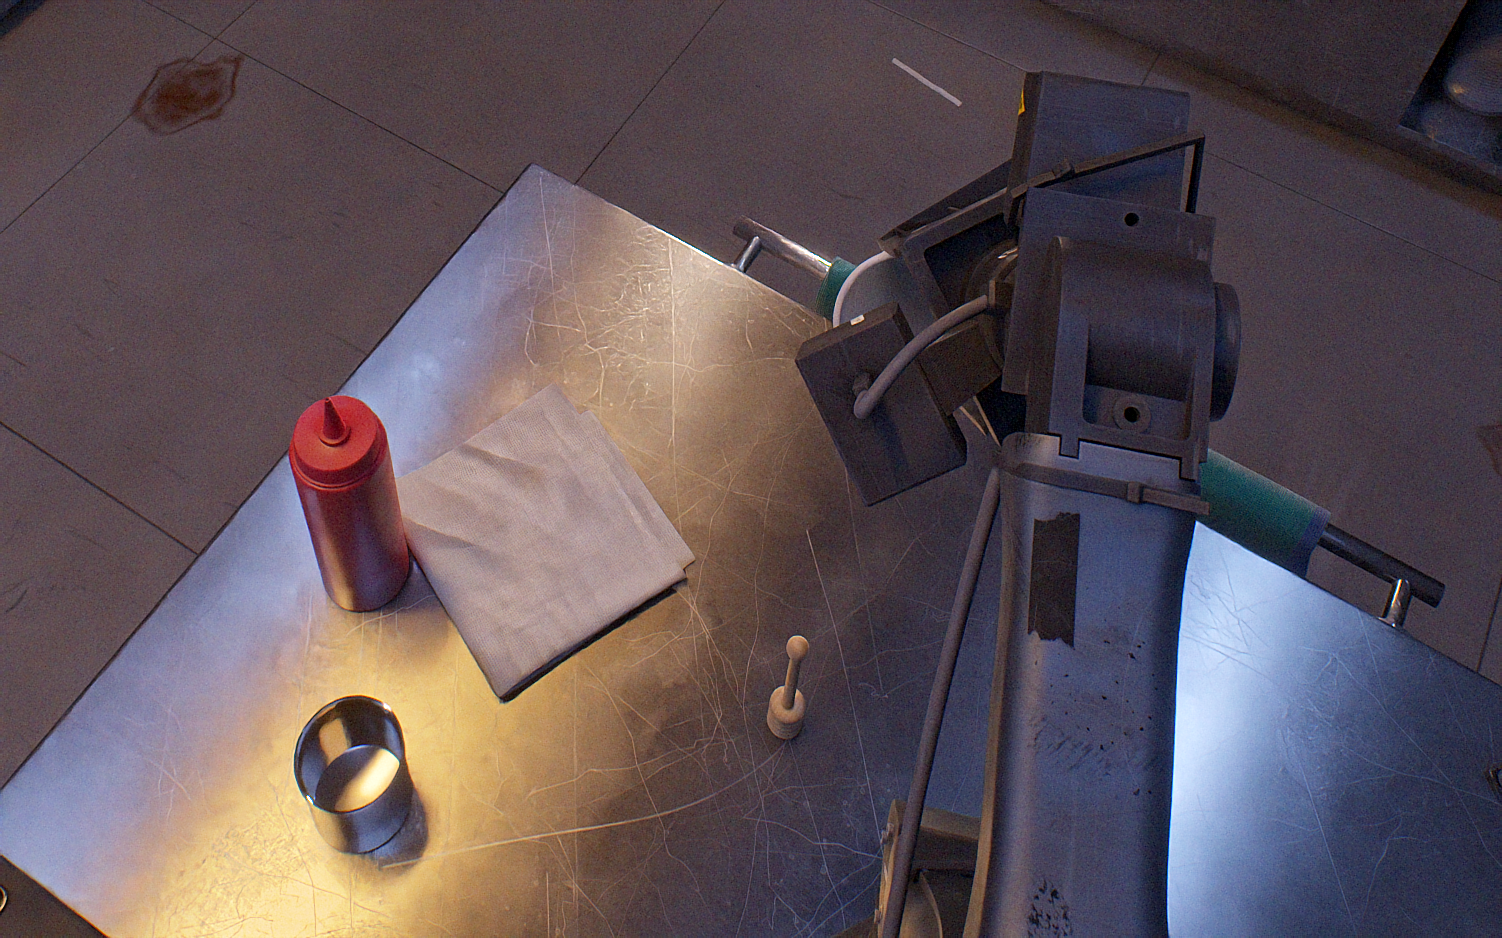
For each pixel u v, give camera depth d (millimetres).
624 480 1074
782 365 1136
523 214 1215
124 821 942
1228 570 1049
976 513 1068
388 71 2450
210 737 970
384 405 1110
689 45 2496
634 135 2379
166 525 1979
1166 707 527
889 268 929
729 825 944
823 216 2291
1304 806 961
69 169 2322
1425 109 2304
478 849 933
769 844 938
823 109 2418
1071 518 541
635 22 2525
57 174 2315
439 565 1026
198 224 2263
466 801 949
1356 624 1030
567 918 912
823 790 957
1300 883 935
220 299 2184
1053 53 2500
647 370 1131
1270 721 990
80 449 2042
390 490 946
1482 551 1998
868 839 941
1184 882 933
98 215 2270
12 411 2075
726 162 2349
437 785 955
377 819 906
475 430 1099
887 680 998
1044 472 544
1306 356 2164
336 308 2178
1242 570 1049
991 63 2485
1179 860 940
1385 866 942
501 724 977
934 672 1002
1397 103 2262
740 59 2479
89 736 971
